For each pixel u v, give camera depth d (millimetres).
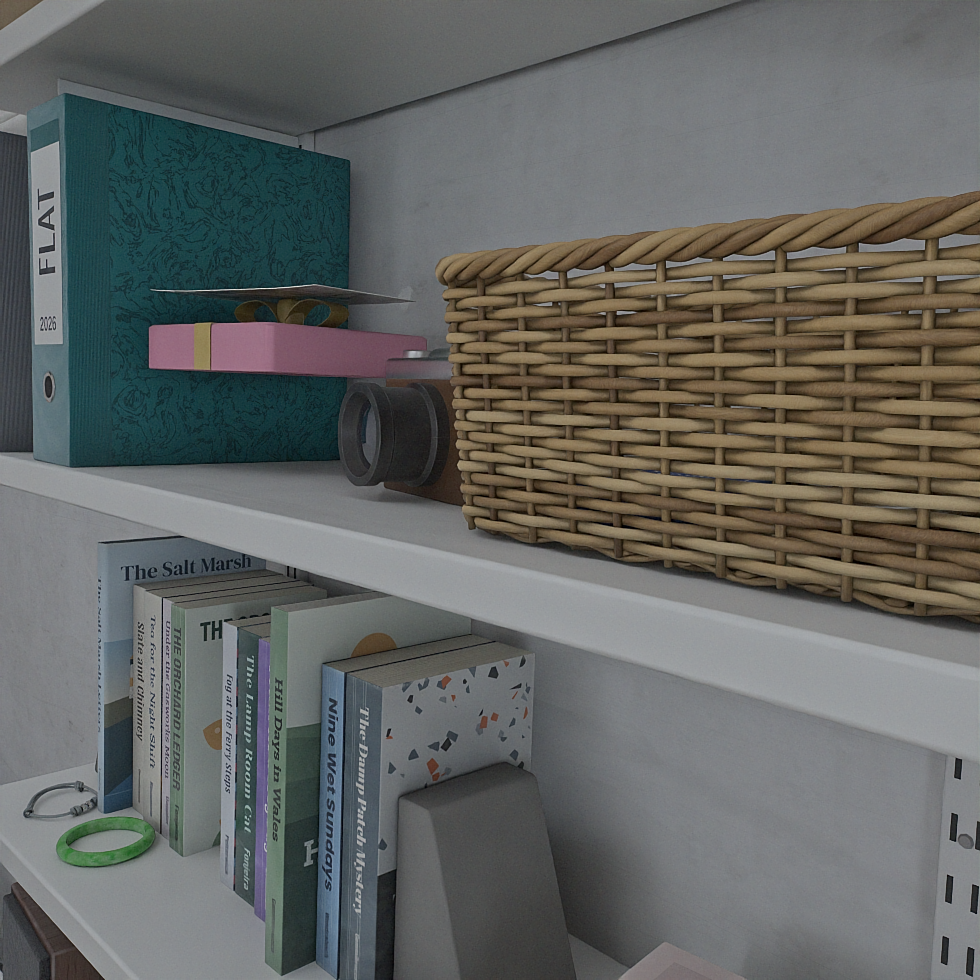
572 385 371
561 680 697
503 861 592
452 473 538
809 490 304
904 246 508
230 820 721
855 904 544
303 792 620
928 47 496
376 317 835
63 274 670
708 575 353
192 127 716
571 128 667
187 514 540
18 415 794
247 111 812
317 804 629
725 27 578
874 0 514
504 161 715
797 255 551
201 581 860
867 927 540
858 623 285
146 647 814
